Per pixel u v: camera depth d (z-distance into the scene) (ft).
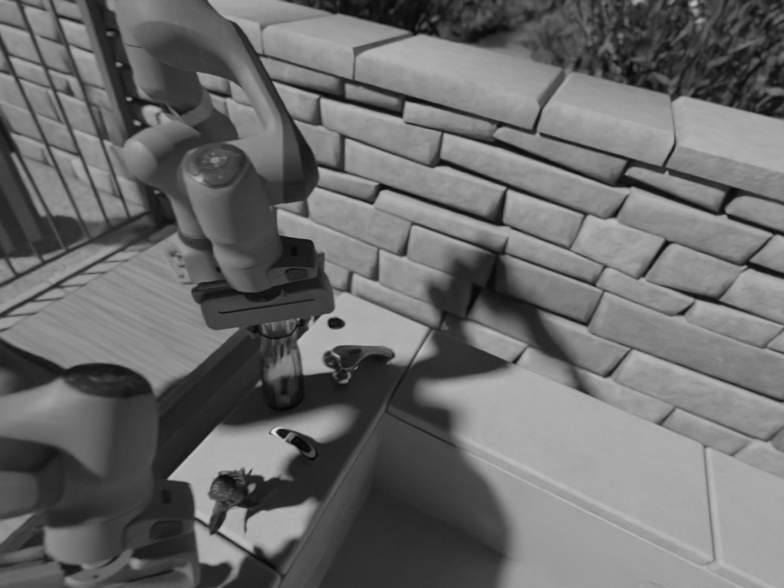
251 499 2.201
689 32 6.895
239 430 2.513
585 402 2.998
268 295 2.034
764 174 3.083
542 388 3.042
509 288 4.714
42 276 5.575
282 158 1.825
